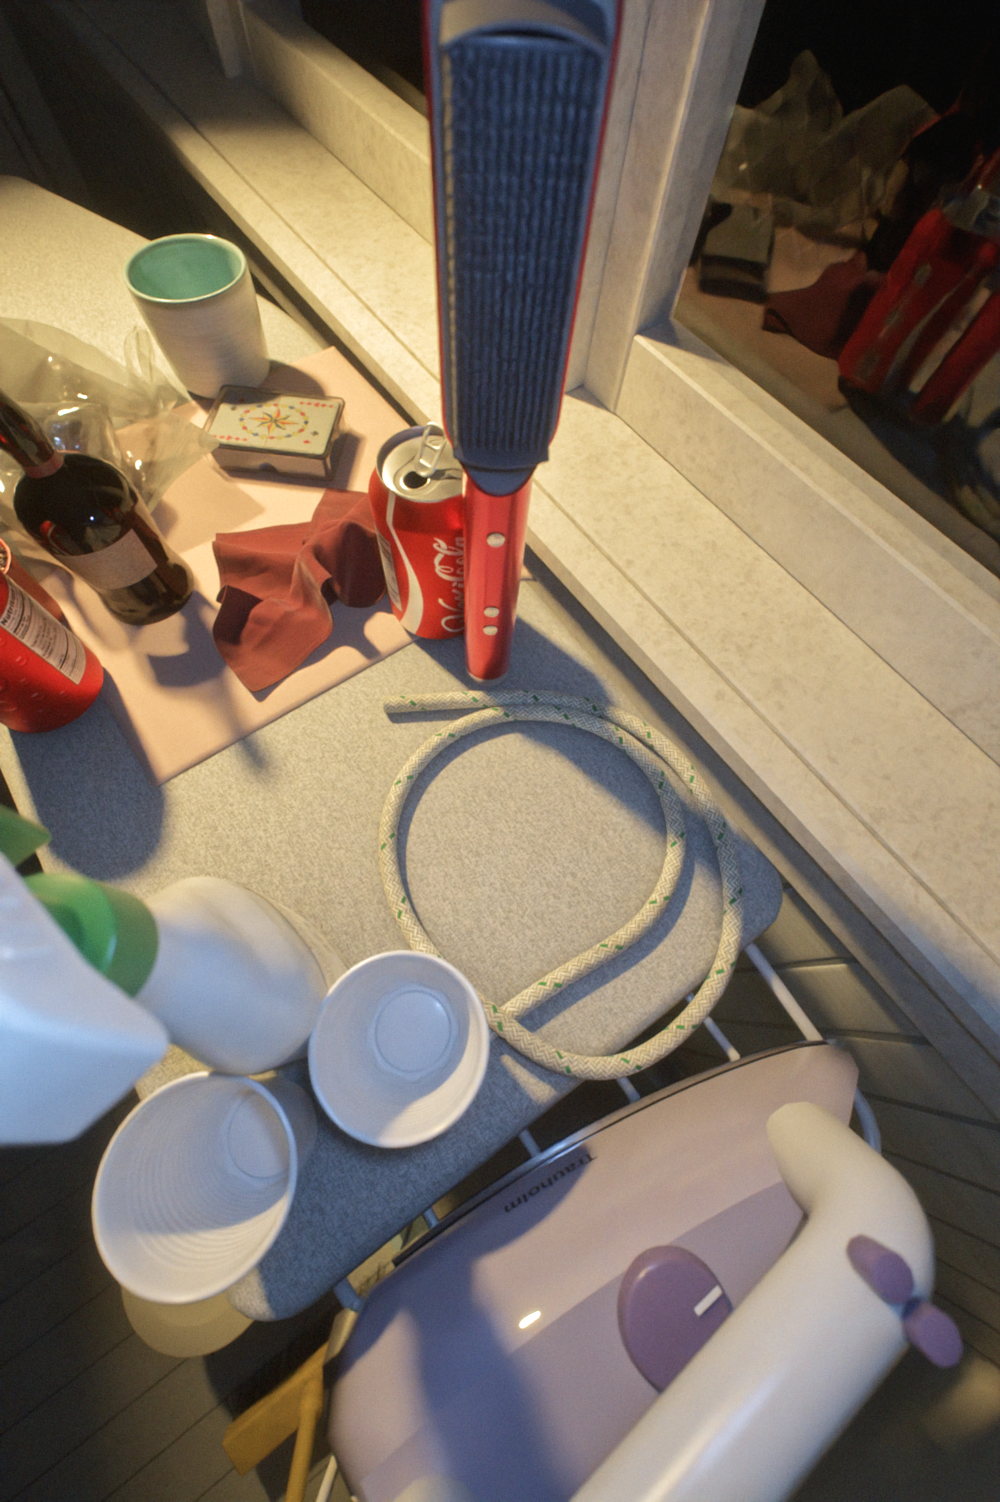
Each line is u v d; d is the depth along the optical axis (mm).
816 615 358
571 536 375
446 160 133
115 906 121
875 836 309
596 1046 279
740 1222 206
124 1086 101
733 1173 217
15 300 474
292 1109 225
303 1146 226
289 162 538
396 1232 252
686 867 315
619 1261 202
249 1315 237
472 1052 225
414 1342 201
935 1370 578
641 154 305
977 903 292
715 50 262
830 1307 148
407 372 431
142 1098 265
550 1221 223
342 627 364
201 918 165
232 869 304
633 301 356
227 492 403
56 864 301
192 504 398
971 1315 526
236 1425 778
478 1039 218
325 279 471
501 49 118
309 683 348
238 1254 195
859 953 355
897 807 310
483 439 195
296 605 362
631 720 337
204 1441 847
